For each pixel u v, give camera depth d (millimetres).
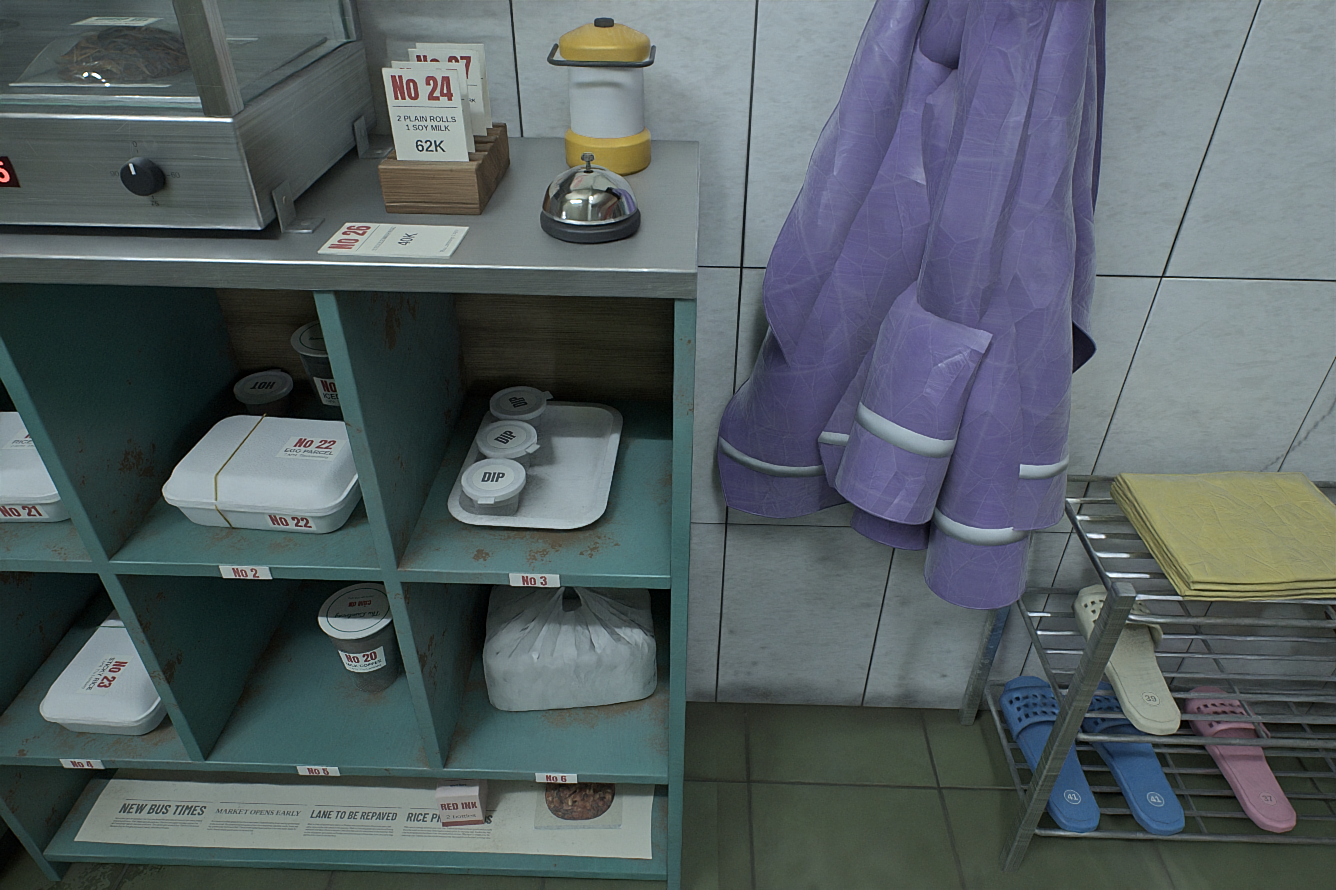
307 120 776
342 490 903
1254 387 1128
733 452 1128
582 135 847
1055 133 804
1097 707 1332
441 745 1056
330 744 1096
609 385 1133
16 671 1149
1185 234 1014
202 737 1064
